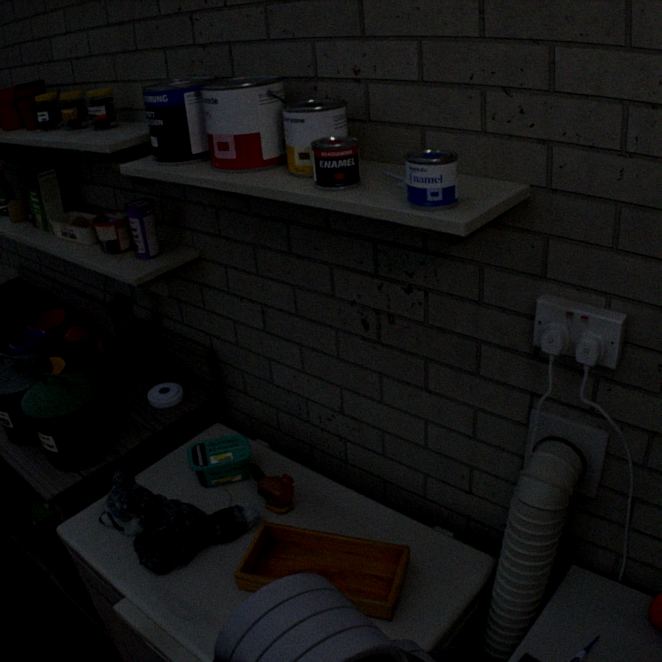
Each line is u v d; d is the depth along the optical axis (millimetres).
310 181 1048
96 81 1602
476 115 972
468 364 1192
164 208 1625
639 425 1000
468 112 978
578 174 903
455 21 922
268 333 1552
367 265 1255
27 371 1564
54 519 2014
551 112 889
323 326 1413
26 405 1443
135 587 1217
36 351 1919
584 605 1092
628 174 852
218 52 1272
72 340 1659
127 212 1517
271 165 1142
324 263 1330
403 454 1416
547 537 1051
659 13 723
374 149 1128
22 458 1560
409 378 1308
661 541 1053
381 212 907
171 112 1188
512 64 895
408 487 1452
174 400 1735
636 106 802
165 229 1661
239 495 1452
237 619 363
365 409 1436
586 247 943
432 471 1377
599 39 794
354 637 343
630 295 925
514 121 934
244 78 1182
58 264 2209
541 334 1012
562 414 1096
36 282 2324
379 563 1230
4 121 1738
